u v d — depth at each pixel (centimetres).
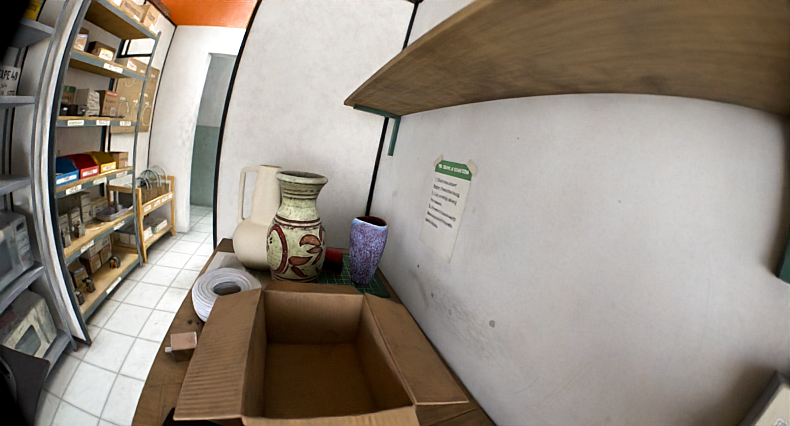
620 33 12.6
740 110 8.9
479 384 39.0
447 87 43.4
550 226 32.1
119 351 63.1
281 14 67.3
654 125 18.9
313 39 76.2
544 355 29.2
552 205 32.1
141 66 115.9
